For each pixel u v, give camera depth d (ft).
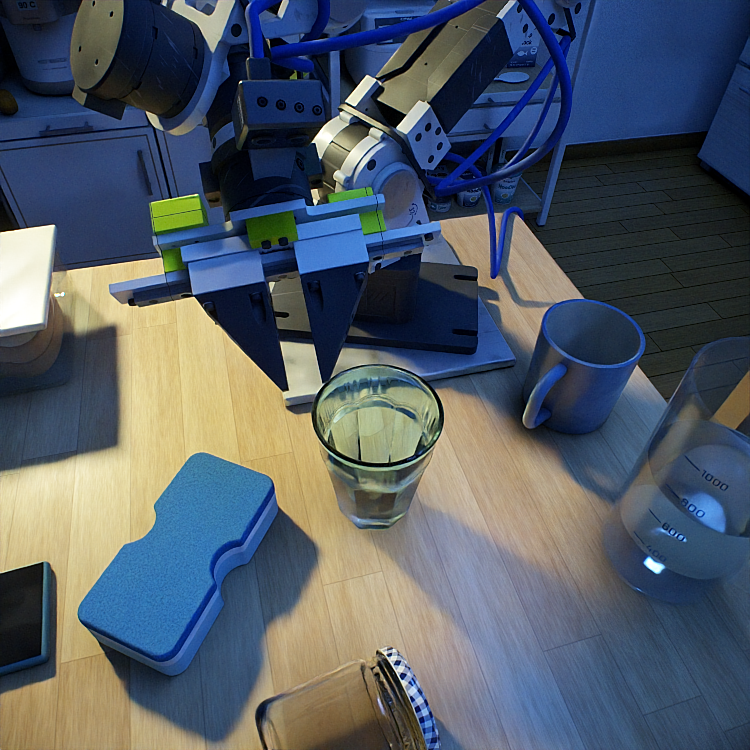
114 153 4.841
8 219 5.933
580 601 1.348
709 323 5.528
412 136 1.485
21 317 1.587
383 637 1.284
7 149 4.594
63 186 4.920
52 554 1.396
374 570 1.390
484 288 2.127
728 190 7.272
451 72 1.478
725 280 5.995
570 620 1.317
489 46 1.481
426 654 1.262
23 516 1.463
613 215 6.792
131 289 1.148
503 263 2.233
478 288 2.126
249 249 1.137
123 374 1.801
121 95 1.055
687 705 1.199
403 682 1.020
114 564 1.260
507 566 1.403
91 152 4.786
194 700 1.189
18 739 1.130
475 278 2.068
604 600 1.350
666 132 7.814
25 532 1.433
